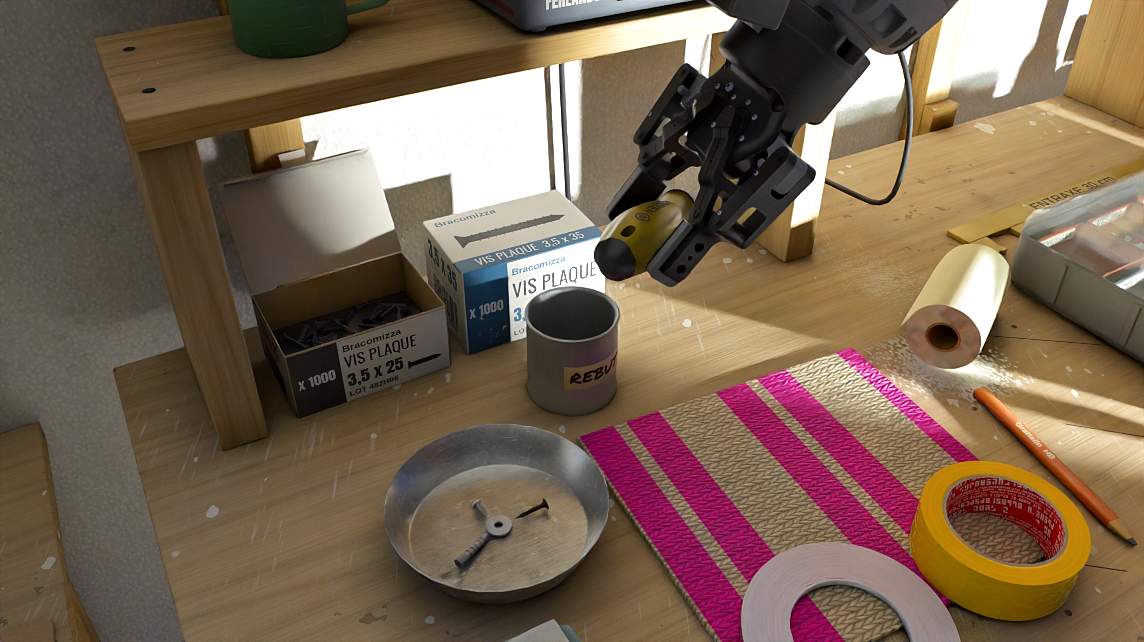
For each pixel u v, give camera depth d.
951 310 0.776
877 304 0.887
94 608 0.992
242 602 0.610
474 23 0.685
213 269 0.640
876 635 0.587
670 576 0.629
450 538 0.638
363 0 0.728
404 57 0.630
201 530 0.659
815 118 0.523
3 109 0.703
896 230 0.997
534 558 0.625
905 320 0.809
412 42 0.653
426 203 0.939
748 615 0.590
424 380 0.794
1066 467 0.702
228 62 0.623
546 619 0.603
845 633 0.589
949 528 0.611
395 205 0.922
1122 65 1.212
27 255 0.769
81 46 0.709
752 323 0.861
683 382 0.794
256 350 0.825
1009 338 0.845
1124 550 0.647
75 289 0.805
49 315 0.805
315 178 0.808
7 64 0.689
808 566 0.620
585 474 0.664
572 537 0.640
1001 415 0.750
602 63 0.956
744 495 0.684
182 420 0.751
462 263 0.784
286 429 0.744
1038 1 1.251
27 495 0.763
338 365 0.747
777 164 0.494
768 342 0.839
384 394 0.779
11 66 0.691
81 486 0.908
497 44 0.650
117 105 0.589
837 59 0.502
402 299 0.843
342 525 0.665
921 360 0.818
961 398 0.778
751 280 0.918
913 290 0.906
